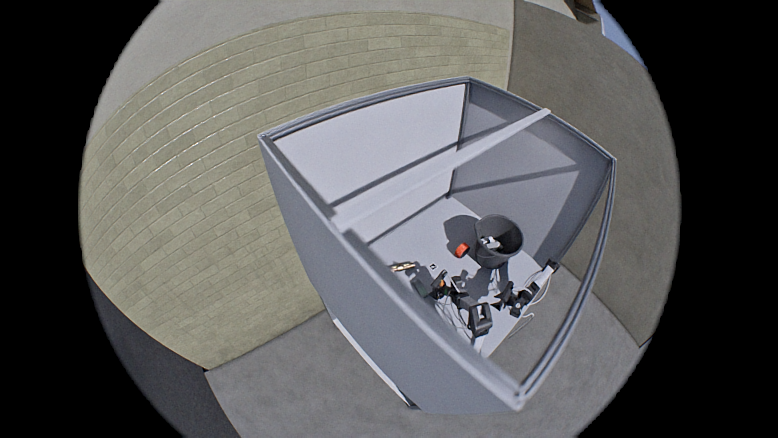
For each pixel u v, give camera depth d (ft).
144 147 2.039
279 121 3.455
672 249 2.469
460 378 1.165
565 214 4.129
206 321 4.376
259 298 5.232
